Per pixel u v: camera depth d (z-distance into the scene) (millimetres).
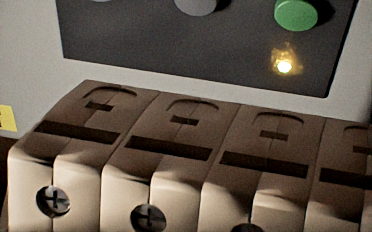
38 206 138
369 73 311
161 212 133
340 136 149
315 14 282
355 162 139
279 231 128
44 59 340
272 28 298
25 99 367
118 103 158
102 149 138
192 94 342
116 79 343
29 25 322
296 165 138
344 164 138
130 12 304
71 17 312
